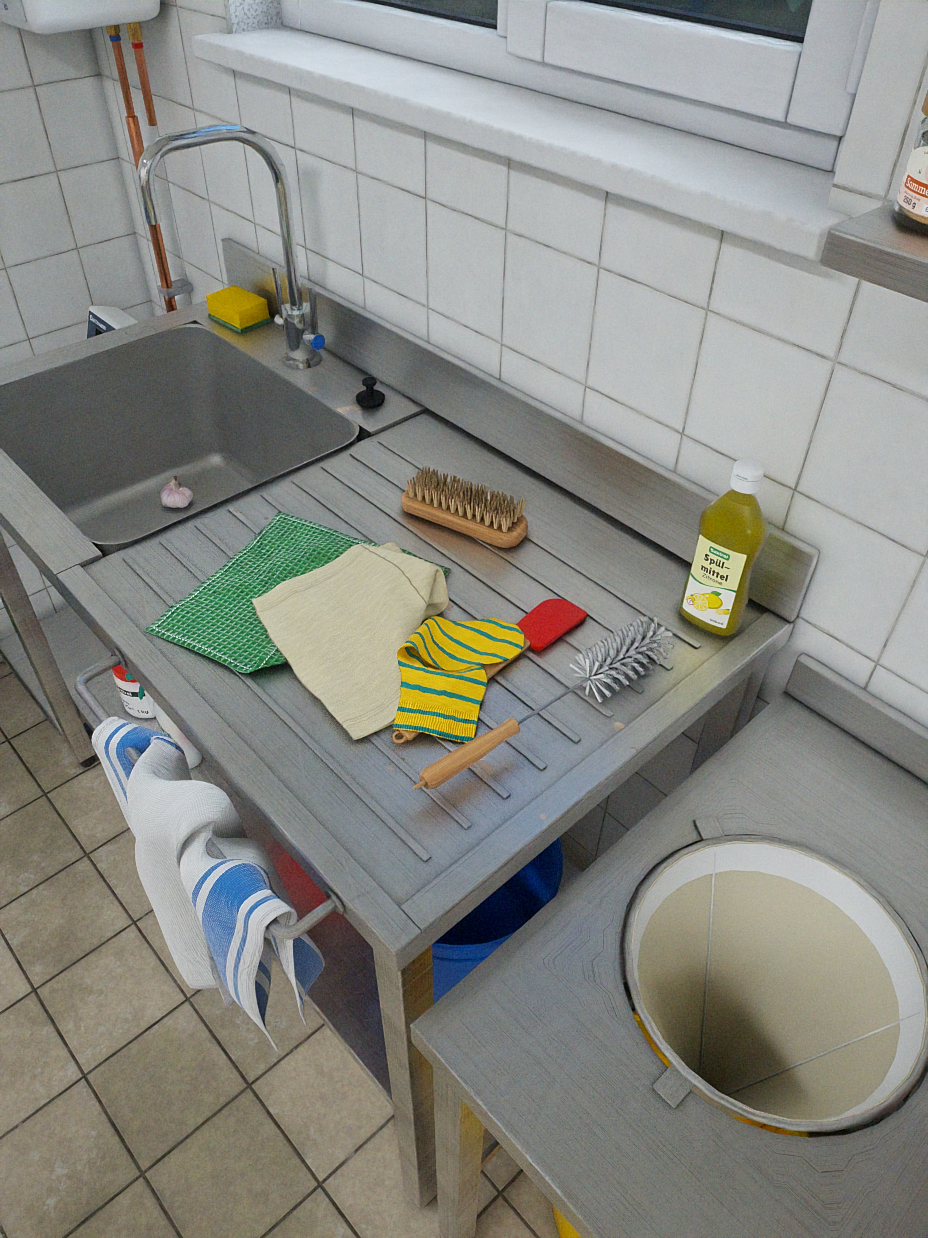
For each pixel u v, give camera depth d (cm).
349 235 132.6
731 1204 68.2
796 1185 69.2
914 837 92.9
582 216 99.2
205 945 98.6
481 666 95.4
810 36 79.6
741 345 91.8
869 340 81.5
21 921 169.3
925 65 67.8
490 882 79.1
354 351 143.0
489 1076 75.1
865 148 73.9
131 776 85.9
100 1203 135.3
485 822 82.6
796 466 93.7
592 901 87.2
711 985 100.1
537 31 100.6
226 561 109.4
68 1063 150.5
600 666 93.2
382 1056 135.4
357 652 96.3
